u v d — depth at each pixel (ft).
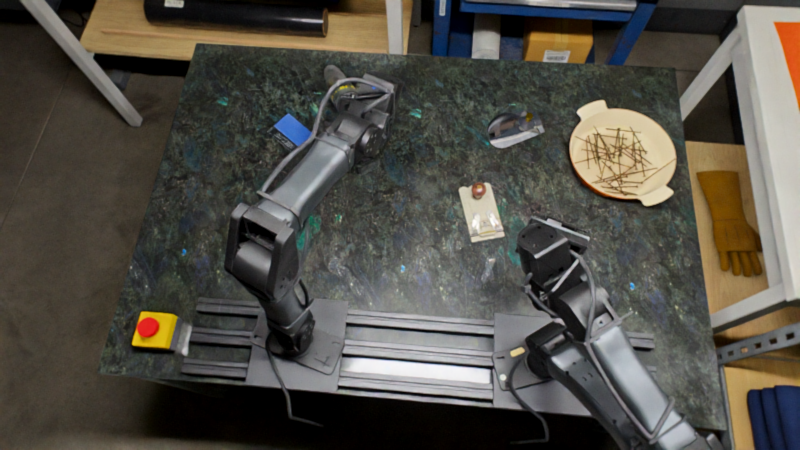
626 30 5.278
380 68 4.626
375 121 2.818
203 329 3.661
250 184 4.207
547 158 4.238
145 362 3.682
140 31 6.072
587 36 6.242
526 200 4.098
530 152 4.263
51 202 6.837
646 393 2.336
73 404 5.860
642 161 4.158
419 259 3.929
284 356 3.525
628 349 2.390
